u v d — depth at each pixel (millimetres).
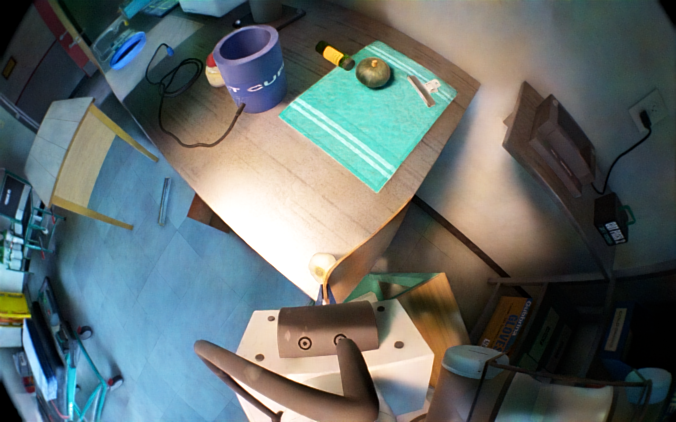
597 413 64
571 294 817
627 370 218
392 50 481
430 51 500
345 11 520
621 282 408
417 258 1289
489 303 1128
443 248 1313
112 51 473
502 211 847
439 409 204
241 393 82
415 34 497
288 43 471
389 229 367
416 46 500
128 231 1175
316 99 429
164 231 1205
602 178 358
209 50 459
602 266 306
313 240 374
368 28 504
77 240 1089
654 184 201
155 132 397
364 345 125
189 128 403
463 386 195
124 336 1005
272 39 303
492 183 774
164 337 1058
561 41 240
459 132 702
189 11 492
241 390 83
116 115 1366
